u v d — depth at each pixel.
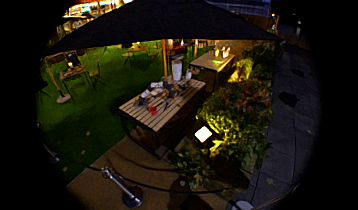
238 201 1.585
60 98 3.366
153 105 2.086
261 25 9.930
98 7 8.699
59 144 2.279
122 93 3.680
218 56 3.936
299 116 2.853
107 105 3.264
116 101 3.399
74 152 2.172
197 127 1.835
